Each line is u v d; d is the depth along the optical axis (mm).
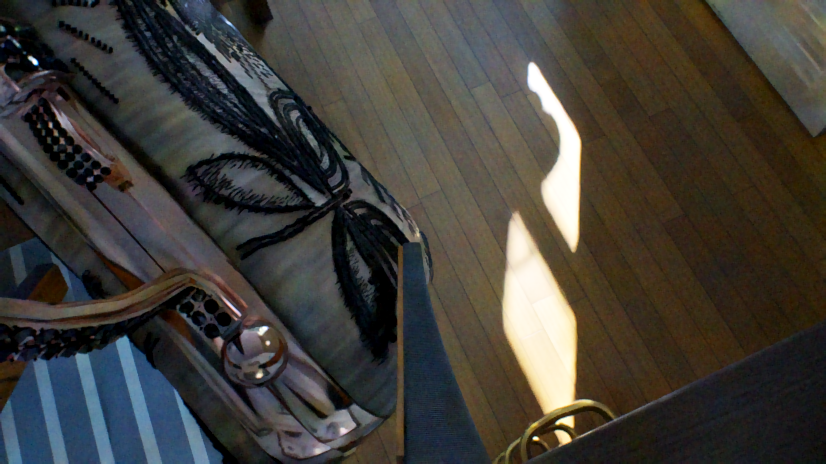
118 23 137
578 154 1544
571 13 1690
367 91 1651
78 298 1499
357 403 128
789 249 1424
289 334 127
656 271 1428
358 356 127
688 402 530
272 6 1771
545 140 1563
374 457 1332
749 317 1377
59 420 1401
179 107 135
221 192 131
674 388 1337
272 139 150
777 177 1486
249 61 197
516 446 829
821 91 1424
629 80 1606
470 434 97
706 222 1460
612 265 1440
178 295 111
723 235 1446
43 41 129
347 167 198
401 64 1672
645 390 1340
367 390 127
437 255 1479
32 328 78
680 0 1680
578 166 1532
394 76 1661
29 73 116
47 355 84
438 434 98
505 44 1671
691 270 1423
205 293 117
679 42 1635
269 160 143
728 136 1532
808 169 1487
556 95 1606
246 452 132
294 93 213
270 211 134
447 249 1482
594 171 1525
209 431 140
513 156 1554
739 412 524
